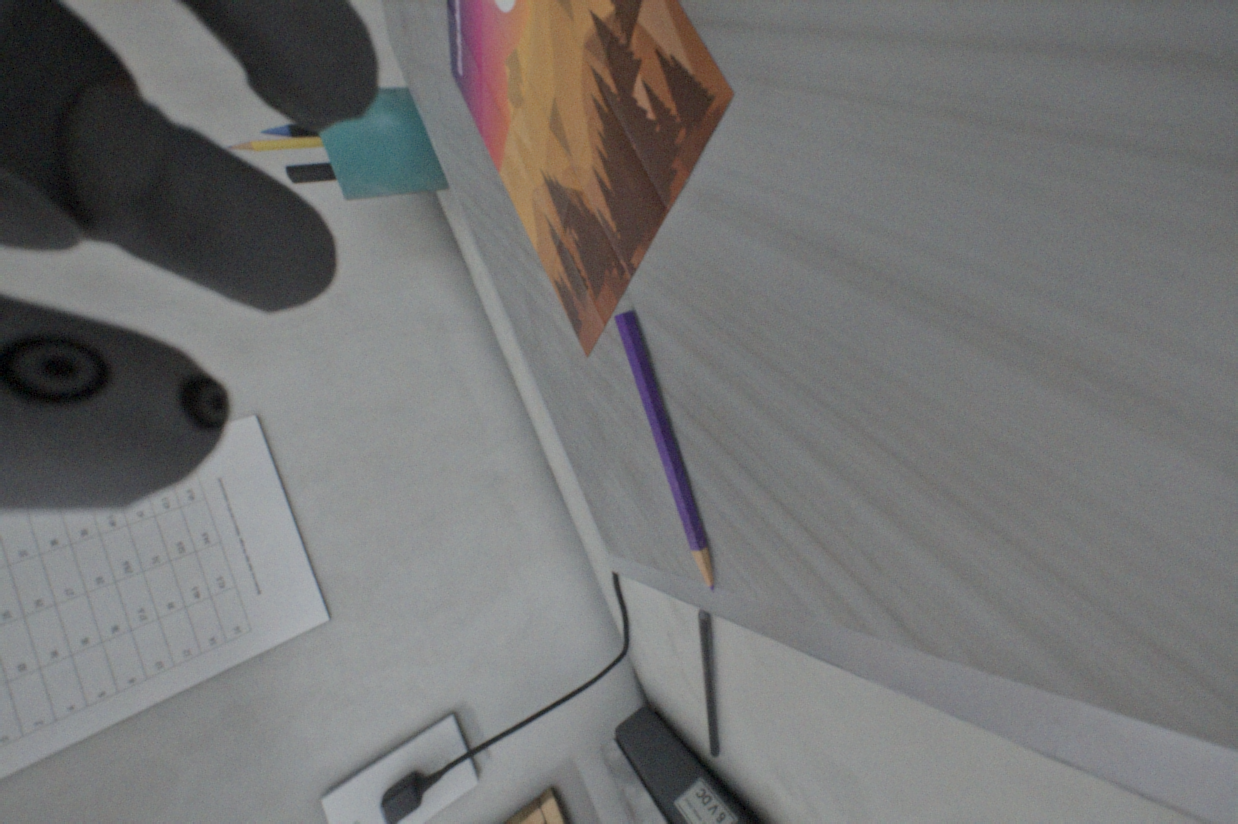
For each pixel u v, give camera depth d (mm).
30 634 324
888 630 93
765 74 74
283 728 366
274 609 380
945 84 54
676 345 127
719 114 85
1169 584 52
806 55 67
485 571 452
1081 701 65
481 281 465
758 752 250
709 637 246
